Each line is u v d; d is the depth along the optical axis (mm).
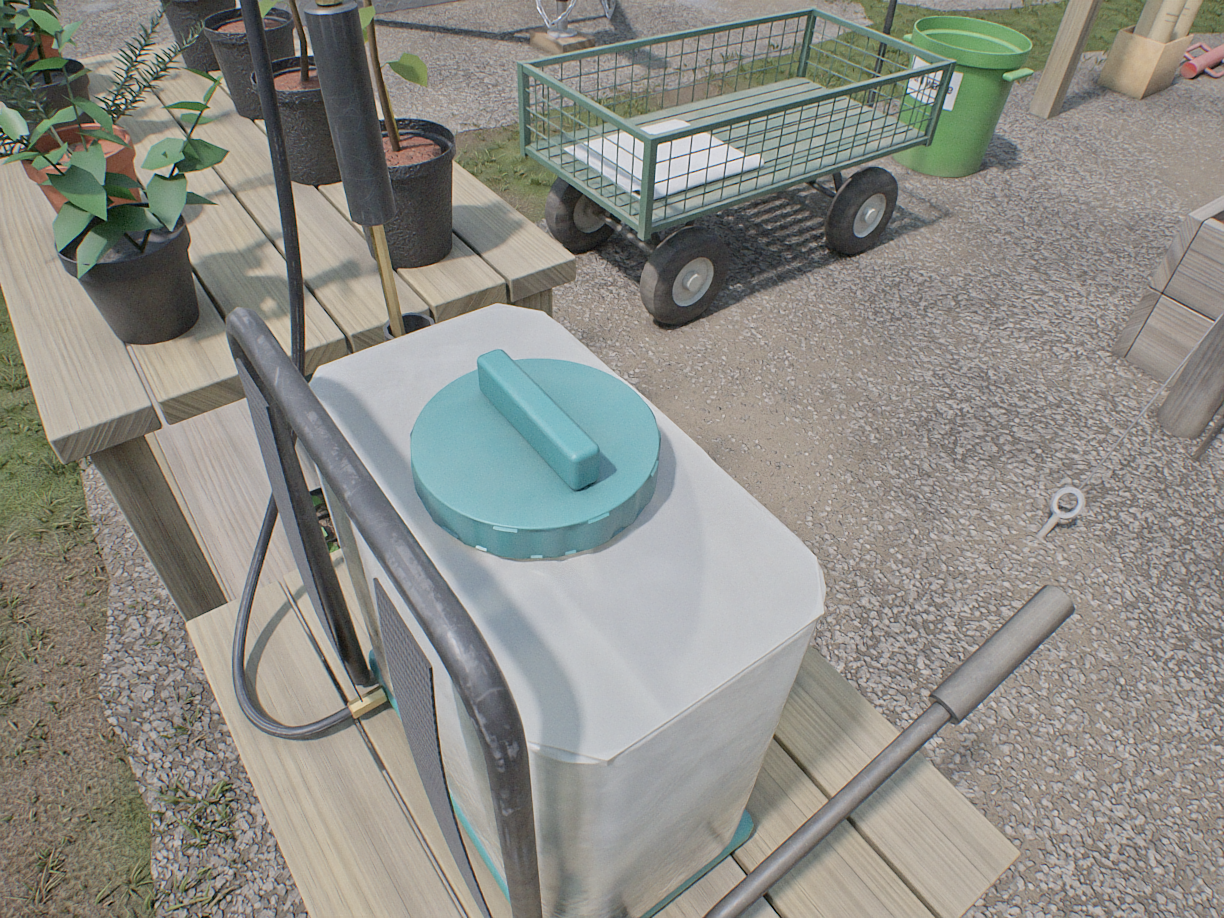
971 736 1301
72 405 717
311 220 965
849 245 2307
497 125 2912
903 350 2043
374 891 619
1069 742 1299
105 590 1427
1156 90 3536
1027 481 1727
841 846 659
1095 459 1787
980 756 1277
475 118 2949
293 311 619
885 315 2151
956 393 1930
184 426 1449
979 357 2038
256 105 1150
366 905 611
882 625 1449
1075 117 3266
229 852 1122
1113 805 1225
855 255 2367
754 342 2037
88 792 1172
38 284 850
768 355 2001
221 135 1127
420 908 612
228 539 1272
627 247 2337
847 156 2085
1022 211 2628
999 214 2603
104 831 1134
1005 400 1920
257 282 867
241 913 1067
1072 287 2305
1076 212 2647
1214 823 1208
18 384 1801
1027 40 2593
